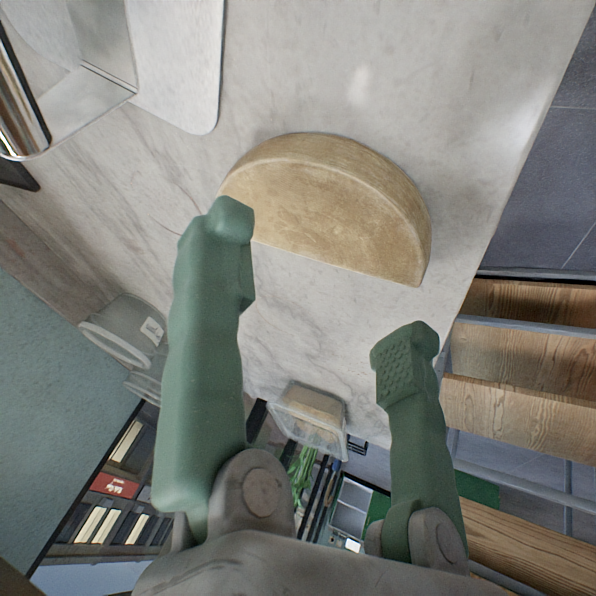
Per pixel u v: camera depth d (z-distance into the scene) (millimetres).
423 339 158
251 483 72
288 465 2393
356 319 308
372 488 5879
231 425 80
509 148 148
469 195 172
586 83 775
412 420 136
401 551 99
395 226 172
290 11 142
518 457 2531
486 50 126
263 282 324
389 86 148
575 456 1153
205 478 70
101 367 666
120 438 791
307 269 279
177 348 92
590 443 1050
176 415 78
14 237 456
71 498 677
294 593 54
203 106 192
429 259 198
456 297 233
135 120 227
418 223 173
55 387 586
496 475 875
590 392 1209
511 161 152
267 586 52
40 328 537
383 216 171
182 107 198
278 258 284
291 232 204
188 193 265
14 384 522
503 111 138
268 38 153
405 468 124
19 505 578
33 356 538
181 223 303
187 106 196
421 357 157
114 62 191
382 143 170
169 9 158
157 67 184
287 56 156
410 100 149
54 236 458
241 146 208
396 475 126
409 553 97
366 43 140
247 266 116
